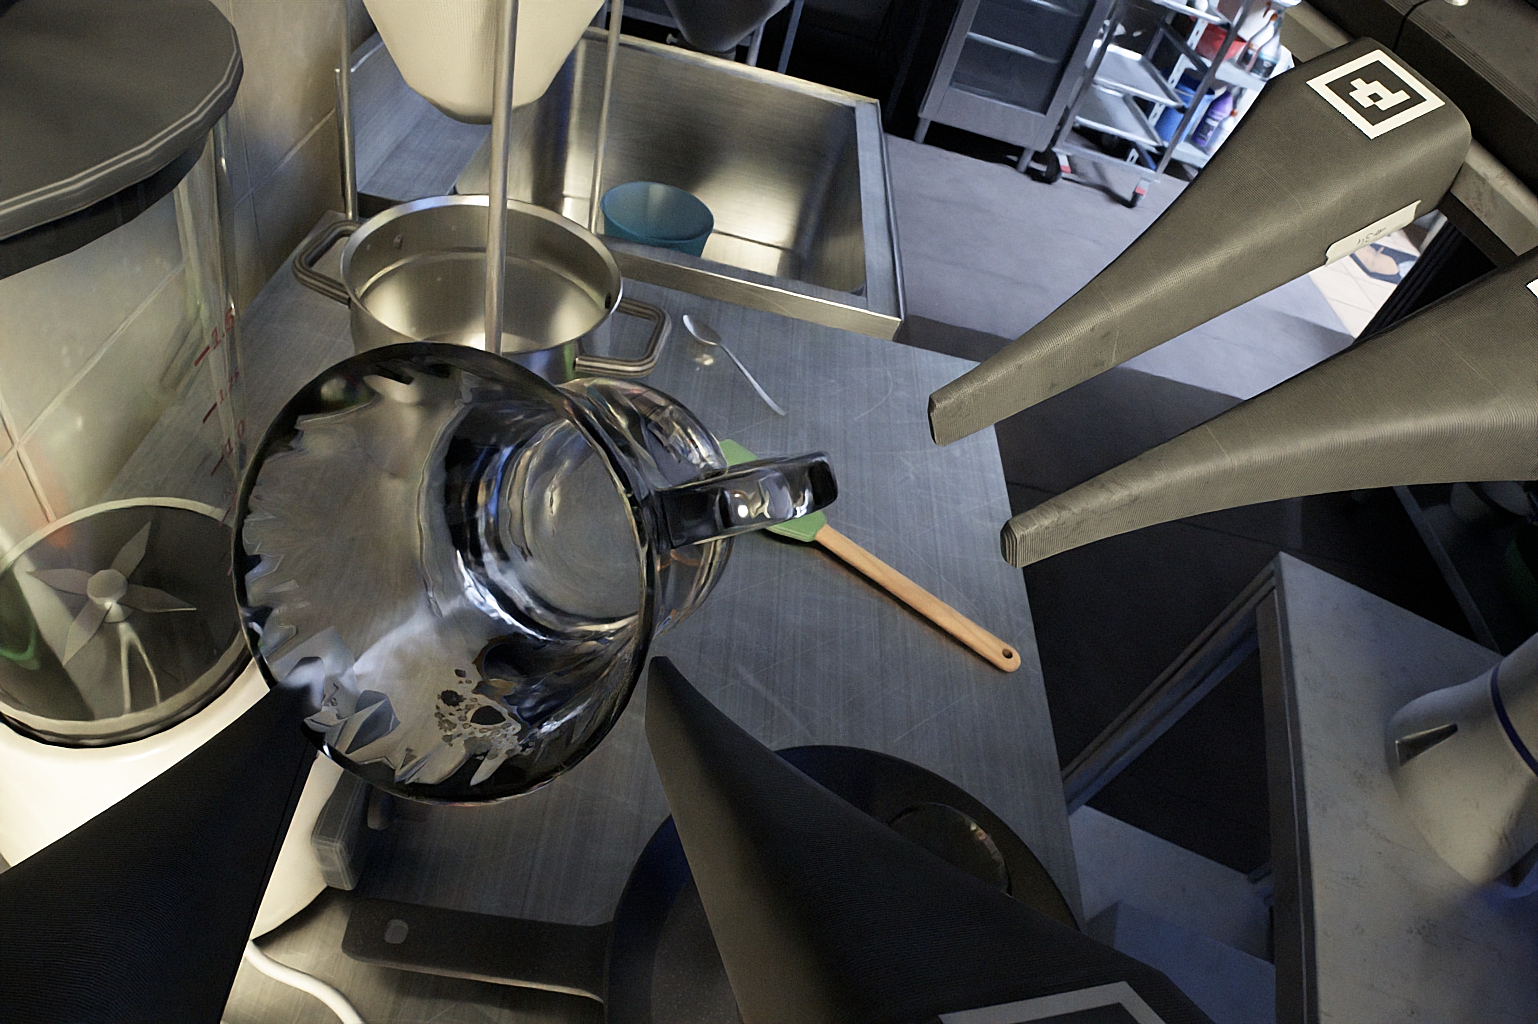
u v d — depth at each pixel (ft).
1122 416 7.589
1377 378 0.429
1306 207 0.485
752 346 2.558
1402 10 0.504
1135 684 5.520
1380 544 7.231
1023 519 0.463
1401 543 7.324
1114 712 5.328
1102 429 7.380
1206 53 10.891
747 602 1.912
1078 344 0.506
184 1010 0.235
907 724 1.791
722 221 4.456
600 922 1.399
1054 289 8.904
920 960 0.242
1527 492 7.168
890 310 2.864
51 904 0.224
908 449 2.396
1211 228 0.495
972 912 0.268
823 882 0.281
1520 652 2.207
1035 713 1.882
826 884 0.280
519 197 3.791
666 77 3.983
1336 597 2.929
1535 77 0.451
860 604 1.981
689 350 2.477
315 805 1.181
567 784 1.545
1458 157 0.487
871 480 2.276
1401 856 2.234
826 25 11.814
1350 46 0.520
